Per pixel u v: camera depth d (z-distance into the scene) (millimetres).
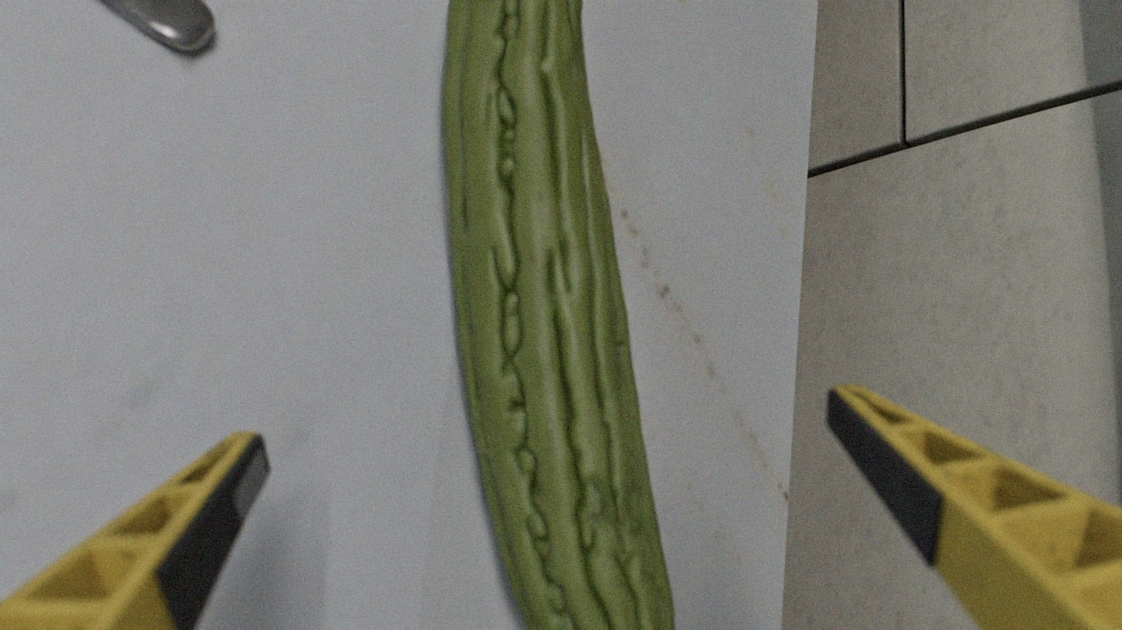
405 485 157
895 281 380
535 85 159
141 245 119
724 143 258
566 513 152
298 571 135
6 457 95
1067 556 91
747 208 262
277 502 134
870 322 383
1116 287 313
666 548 214
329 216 151
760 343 258
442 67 177
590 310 164
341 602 141
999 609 82
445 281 172
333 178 152
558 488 153
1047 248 336
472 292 158
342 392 149
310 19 150
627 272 218
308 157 148
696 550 223
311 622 135
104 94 114
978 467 101
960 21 396
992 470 101
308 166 148
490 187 157
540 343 156
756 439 250
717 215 250
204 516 80
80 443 106
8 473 95
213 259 130
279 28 144
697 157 246
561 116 162
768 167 274
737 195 259
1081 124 340
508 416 156
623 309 174
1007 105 366
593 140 175
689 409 229
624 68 226
